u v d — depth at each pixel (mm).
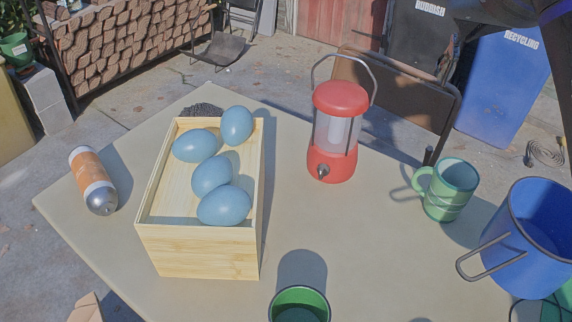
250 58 2689
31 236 1414
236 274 554
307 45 2896
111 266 572
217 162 510
